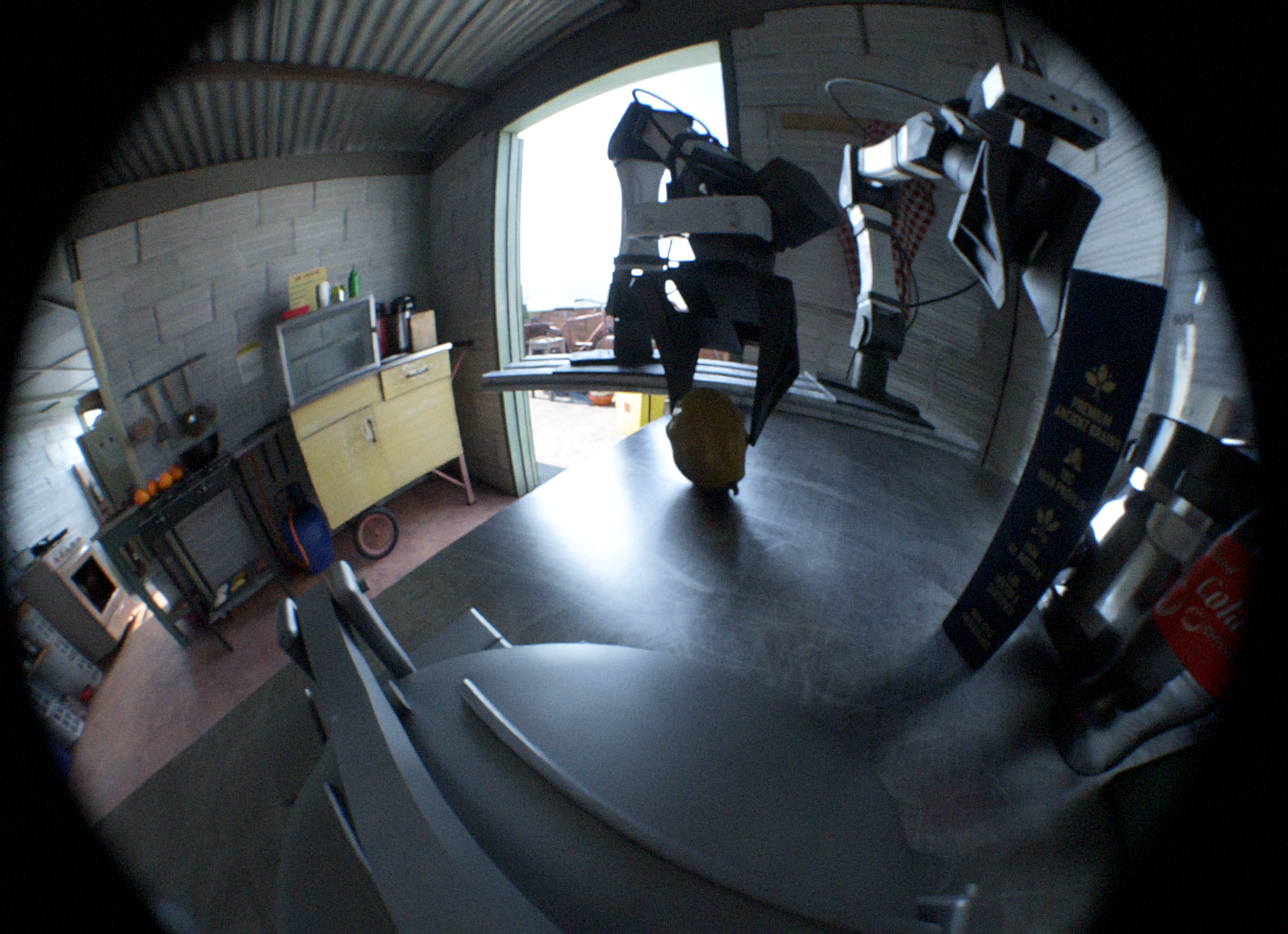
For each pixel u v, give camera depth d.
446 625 0.155
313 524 1.175
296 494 1.236
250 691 0.562
